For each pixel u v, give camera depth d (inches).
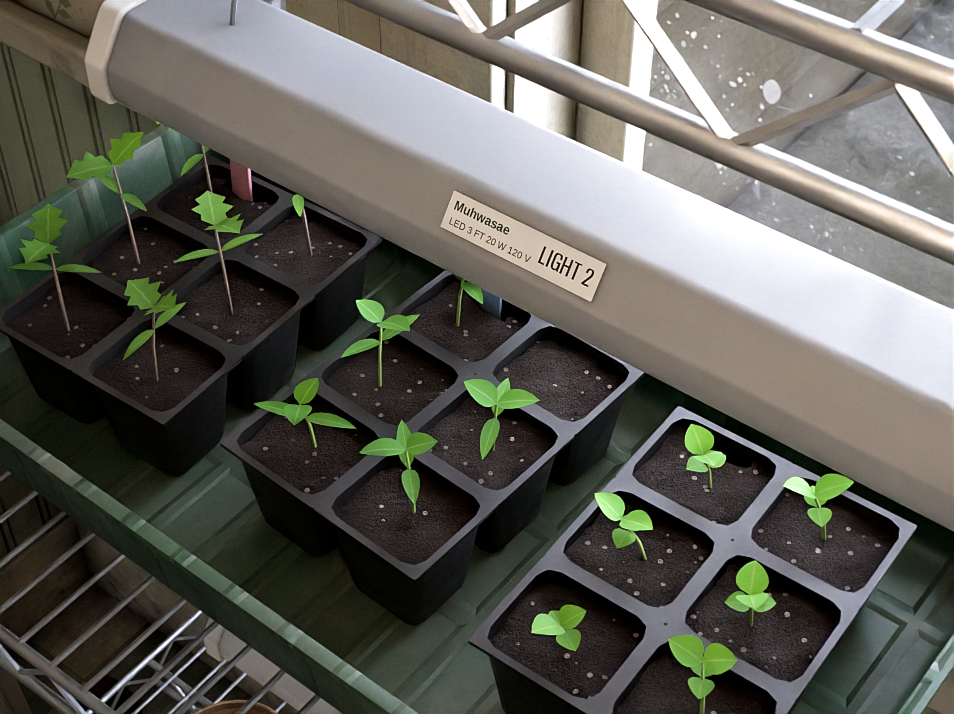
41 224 31.27
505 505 29.38
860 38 10.06
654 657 26.48
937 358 22.11
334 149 26.32
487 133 25.91
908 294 23.08
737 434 32.65
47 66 56.46
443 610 29.81
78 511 30.67
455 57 42.07
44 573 30.61
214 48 27.72
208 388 30.87
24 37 55.10
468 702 28.35
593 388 31.08
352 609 29.83
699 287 23.21
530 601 27.34
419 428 30.02
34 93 58.09
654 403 33.62
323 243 34.36
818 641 26.77
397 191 25.72
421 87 26.86
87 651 80.22
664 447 30.03
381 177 25.87
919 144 92.22
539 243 24.39
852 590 27.56
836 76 93.61
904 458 21.74
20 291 35.06
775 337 22.61
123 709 28.41
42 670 29.11
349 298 34.49
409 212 25.62
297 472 29.61
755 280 23.30
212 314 32.72
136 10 28.60
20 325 32.43
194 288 33.17
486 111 26.36
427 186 25.44
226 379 31.72
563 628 25.85
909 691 28.45
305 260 33.91
